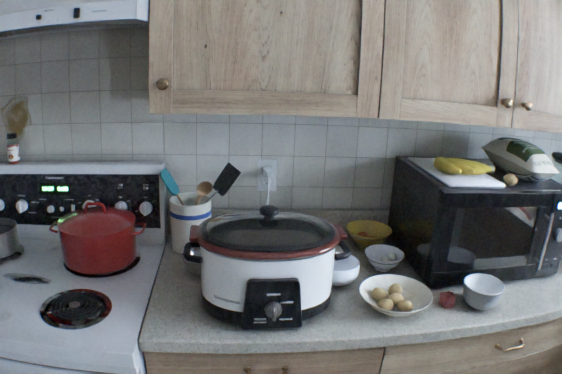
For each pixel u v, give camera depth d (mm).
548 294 1160
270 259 970
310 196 1568
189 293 1182
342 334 1027
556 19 1124
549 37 1142
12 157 1372
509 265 1228
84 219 1242
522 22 1117
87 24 1157
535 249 1213
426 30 1120
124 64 1378
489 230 1182
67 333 965
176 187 1440
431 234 1203
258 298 993
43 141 1429
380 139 1525
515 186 1202
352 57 1131
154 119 1442
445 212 1141
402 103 1170
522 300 1143
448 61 1150
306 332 1034
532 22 1125
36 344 905
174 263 1343
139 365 982
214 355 1039
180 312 1092
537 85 1189
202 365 1046
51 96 1385
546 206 1170
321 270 1035
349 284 1259
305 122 1487
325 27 1102
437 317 1089
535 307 1098
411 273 1325
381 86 1152
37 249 1370
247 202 1557
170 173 1503
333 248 1031
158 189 1439
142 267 1316
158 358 1031
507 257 1218
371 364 1089
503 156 1338
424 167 1323
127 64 1379
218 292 1028
